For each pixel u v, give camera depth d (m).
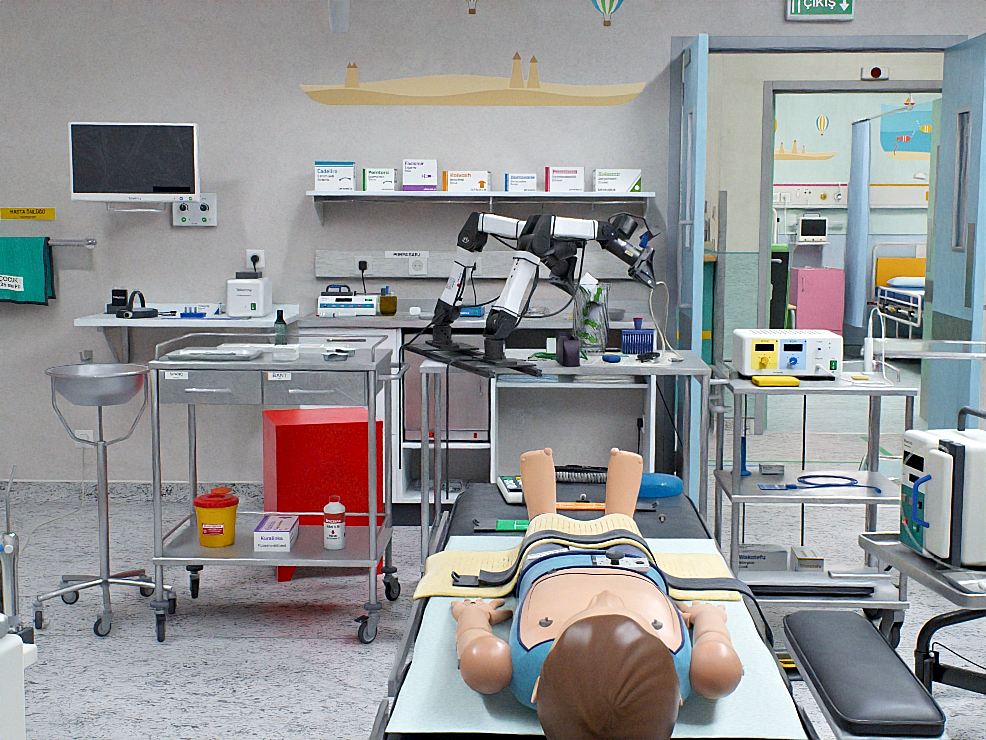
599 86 6.260
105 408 6.505
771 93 8.335
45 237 6.288
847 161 13.038
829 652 1.846
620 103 6.265
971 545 2.043
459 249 4.524
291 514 4.864
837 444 8.228
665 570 2.224
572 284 4.506
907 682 1.735
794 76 8.327
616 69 6.249
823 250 13.139
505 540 2.444
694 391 5.800
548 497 2.410
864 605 4.328
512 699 1.656
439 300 4.577
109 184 5.999
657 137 6.278
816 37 6.197
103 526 4.679
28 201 6.406
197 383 4.356
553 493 2.417
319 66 6.292
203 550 4.524
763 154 8.377
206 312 6.301
